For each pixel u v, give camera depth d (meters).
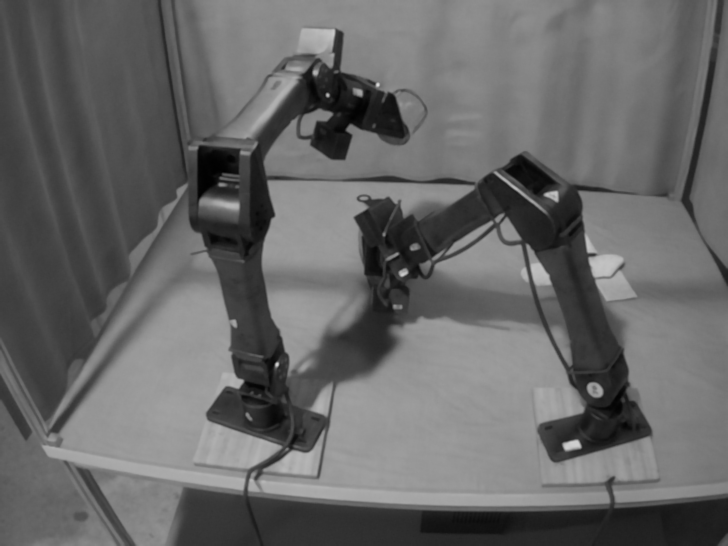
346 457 0.926
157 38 1.382
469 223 0.881
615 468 0.858
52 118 0.978
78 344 1.107
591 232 1.392
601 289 1.217
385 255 1.043
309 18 1.368
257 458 0.912
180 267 1.334
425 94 1.460
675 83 1.343
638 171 1.495
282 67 0.848
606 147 1.492
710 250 1.745
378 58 1.433
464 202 0.871
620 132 1.452
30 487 1.801
